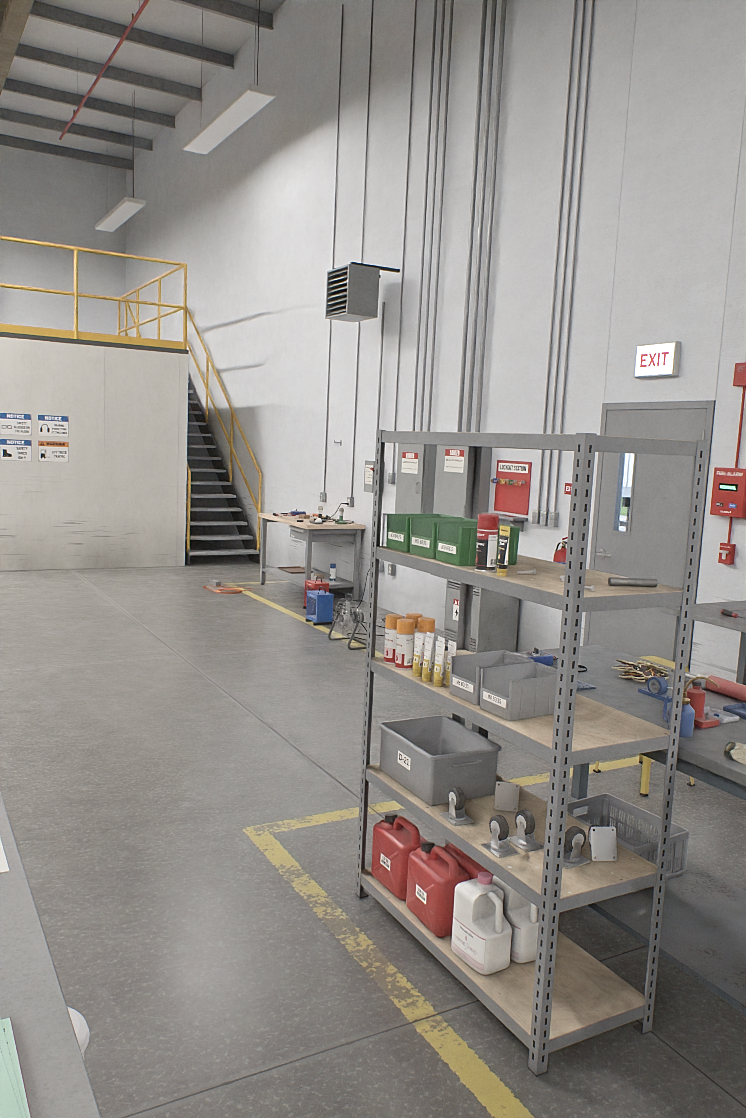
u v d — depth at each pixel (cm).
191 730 523.2
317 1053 252.8
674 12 579.9
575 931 323.3
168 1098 233.3
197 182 1450.2
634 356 617.1
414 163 863.7
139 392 1119.4
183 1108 230.1
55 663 658.7
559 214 678.5
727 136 545.9
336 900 337.1
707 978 259.8
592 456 225.8
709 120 557.4
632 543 621.5
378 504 323.3
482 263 770.1
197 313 1467.7
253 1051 252.4
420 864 305.1
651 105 598.6
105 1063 245.1
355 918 325.0
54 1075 72.4
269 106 1177.6
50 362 1063.5
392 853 322.2
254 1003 273.7
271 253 1184.2
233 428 1330.0
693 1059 257.9
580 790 388.0
